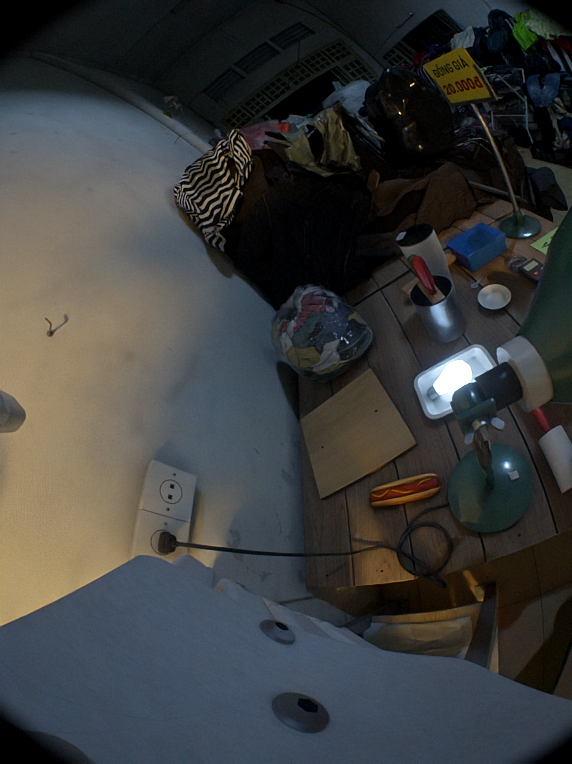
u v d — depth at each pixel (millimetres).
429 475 405
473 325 506
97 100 551
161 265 613
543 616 270
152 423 420
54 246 334
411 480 426
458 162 595
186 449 454
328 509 544
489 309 488
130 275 507
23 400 231
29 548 153
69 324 340
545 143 678
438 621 375
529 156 975
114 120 652
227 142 639
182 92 2303
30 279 276
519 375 96
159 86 2024
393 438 515
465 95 229
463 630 319
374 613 518
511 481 295
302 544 556
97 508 270
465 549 309
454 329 504
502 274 490
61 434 271
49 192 320
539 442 285
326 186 691
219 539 407
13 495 168
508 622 339
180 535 326
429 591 577
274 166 704
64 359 315
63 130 344
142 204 638
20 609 87
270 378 795
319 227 822
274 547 491
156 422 427
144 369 453
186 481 386
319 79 3960
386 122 546
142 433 394
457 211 648
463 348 502
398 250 811
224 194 735
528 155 986
